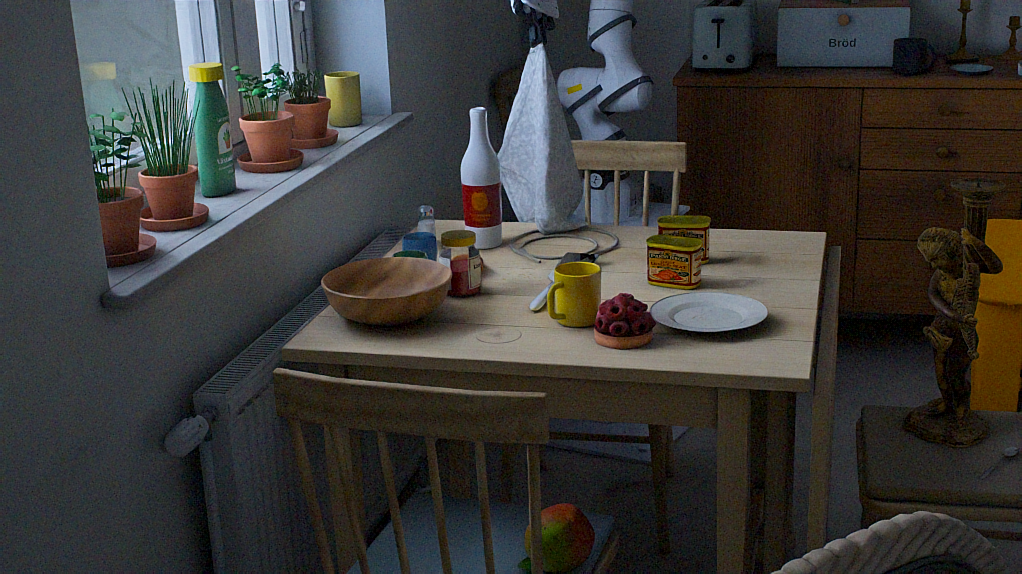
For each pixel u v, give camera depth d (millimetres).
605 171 3479
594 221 3518
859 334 4307
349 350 2266
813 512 2150
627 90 3387
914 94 3764
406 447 3155
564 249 2764
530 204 2962
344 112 3087
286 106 2900
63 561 1951
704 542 3099
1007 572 1528
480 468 1844
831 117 3839
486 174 2731
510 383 2268
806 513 3211
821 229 3948
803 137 3876
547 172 2835
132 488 2131
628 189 3511
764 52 4250
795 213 3952
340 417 1876
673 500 3297
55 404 1914
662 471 3007
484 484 1857
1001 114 3725
